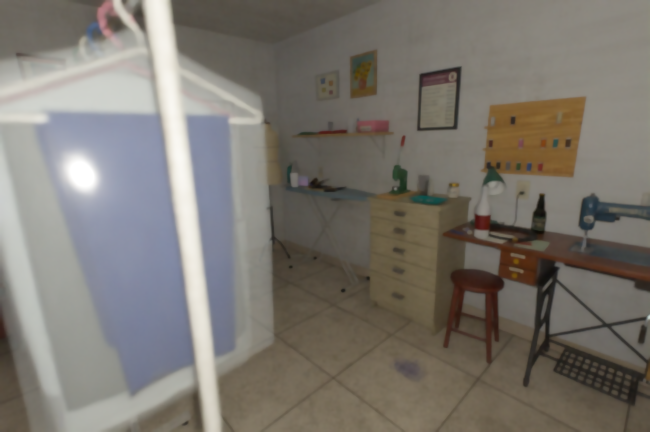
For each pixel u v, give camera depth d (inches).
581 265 57.24
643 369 68.23
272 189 148.95
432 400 65.52
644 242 64.75
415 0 89.51
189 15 104.15
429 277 82.72
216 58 122.74
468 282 76.14
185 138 17.68
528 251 62.91
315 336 87.14
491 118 78.81
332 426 60.38
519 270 64.85
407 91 96.01
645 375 65.58
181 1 93.64
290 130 140.12
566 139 69.08
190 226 18.43
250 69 132.76
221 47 123.42
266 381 71.82
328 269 130.22
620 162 65.13
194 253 18.83
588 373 65.84
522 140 74.95
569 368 73.47
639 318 64.02
